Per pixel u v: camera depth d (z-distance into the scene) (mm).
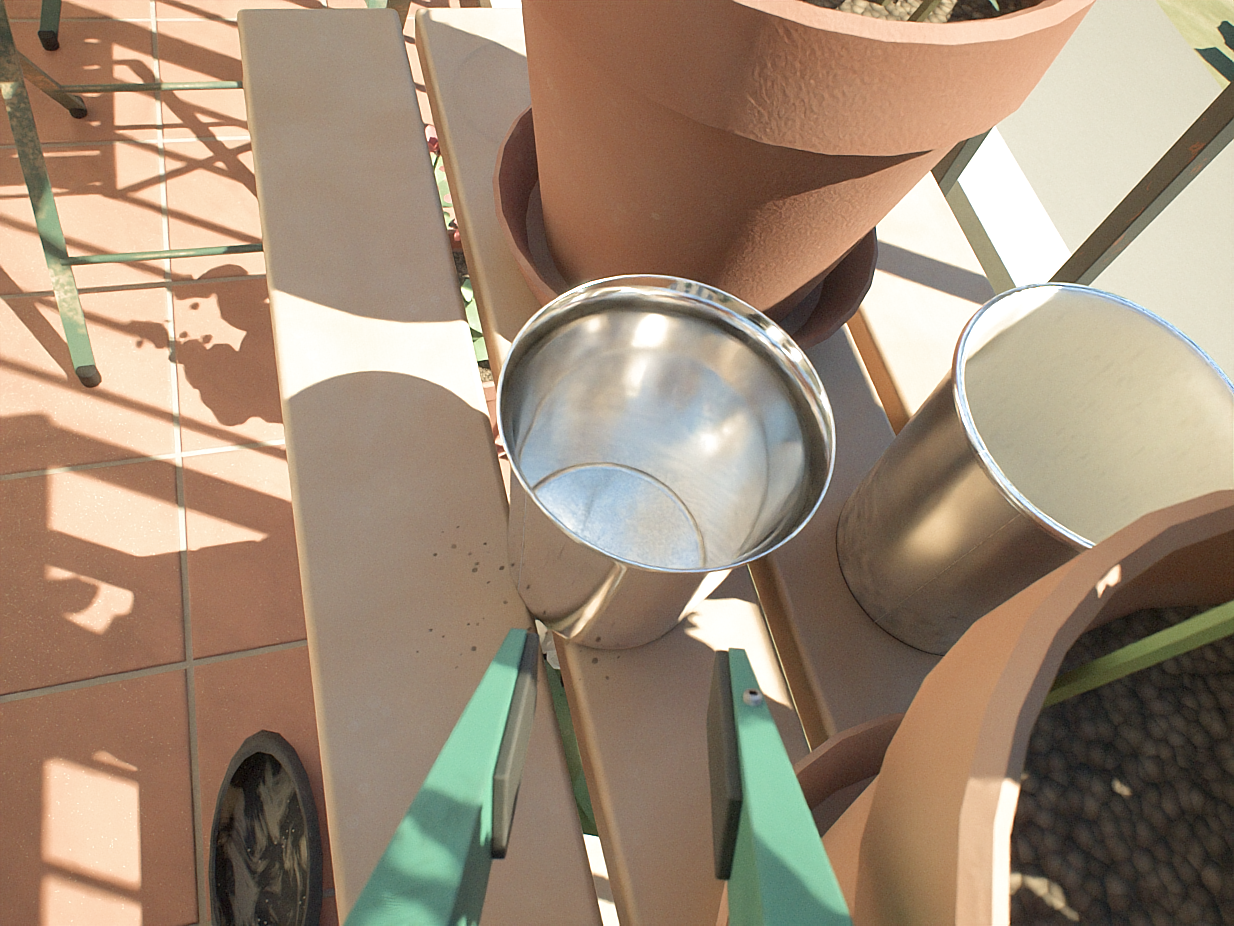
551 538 197
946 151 231
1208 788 138
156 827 878
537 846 225
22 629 940
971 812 105
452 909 94
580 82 215
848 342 320
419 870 98
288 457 264
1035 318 232
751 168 210
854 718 256
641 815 233
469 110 340
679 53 183
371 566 251
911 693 262
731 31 175
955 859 103
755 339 216
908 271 342
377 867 98
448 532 260
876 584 259
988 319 219
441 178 924
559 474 273
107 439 1053
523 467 245
